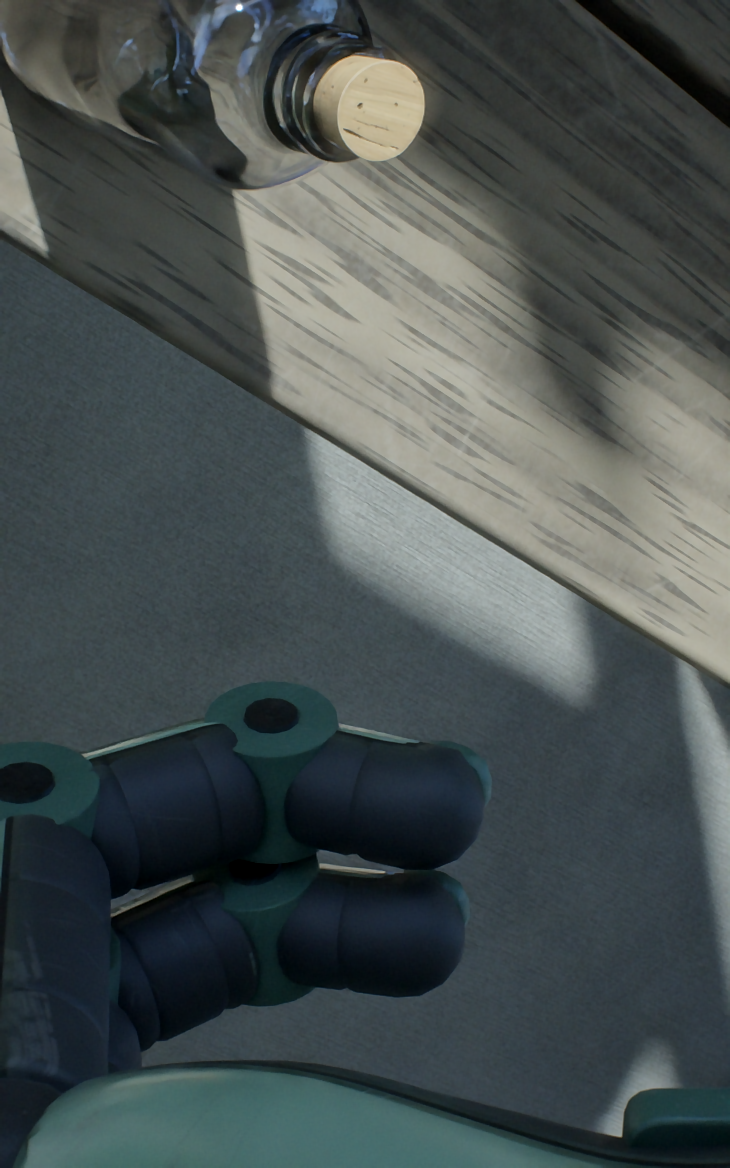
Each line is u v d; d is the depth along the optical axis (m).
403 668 1.665
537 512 0.575
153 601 1.553
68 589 1.521
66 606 1.524
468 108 0.533
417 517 1.633
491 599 1.684
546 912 1.795
